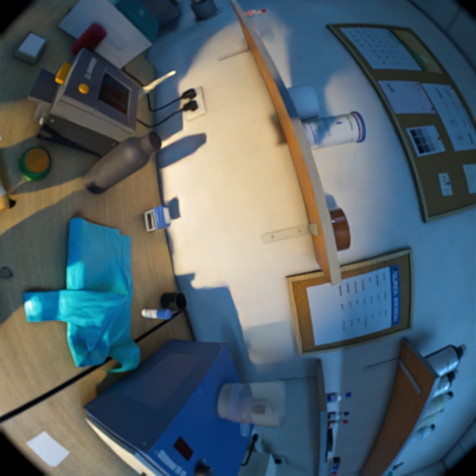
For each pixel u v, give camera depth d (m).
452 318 0.337
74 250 0.257
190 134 0.590
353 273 0.449
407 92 0.355
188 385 0.269
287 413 0.514
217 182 0.564
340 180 0.463
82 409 0.154
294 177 0.499
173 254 0.617
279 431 0.523
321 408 0.286
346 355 0.459
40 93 0.136
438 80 0.293
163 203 0.625
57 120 0.187
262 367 0.539
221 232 0.564
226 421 0.294
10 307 0.118
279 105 0.364
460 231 0.337
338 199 0.467
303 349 0.489
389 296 0.415
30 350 0.125
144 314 0.416
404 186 0.405
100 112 0.235
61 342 0.191
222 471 0.183
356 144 0.442
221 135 0.557
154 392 0.240
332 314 0.465
